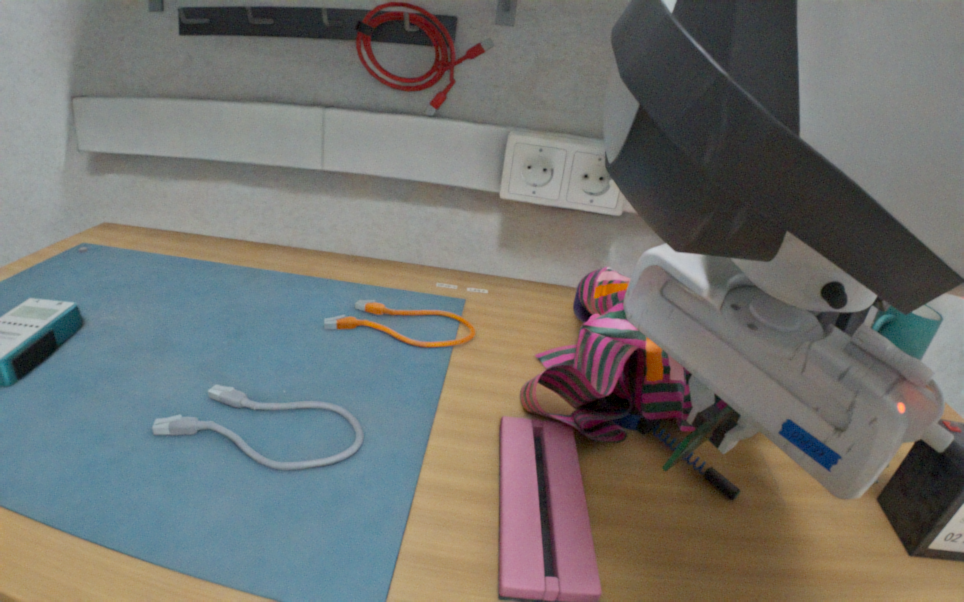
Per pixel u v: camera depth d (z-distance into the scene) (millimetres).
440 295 634
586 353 438
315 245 737
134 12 609
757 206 112
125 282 567
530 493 331
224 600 245
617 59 125
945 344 679
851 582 285
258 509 305
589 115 614
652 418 417
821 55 91
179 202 732
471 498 341
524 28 577
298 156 643
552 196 589
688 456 387
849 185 101
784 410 261
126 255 640
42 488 282
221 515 295
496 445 395
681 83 105
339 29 593
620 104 130
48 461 304
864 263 116
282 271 653
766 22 91
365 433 387
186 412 378
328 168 646
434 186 678
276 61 625
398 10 583
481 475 363
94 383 390
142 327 482
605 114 146
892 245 110
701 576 292
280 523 298
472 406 438
